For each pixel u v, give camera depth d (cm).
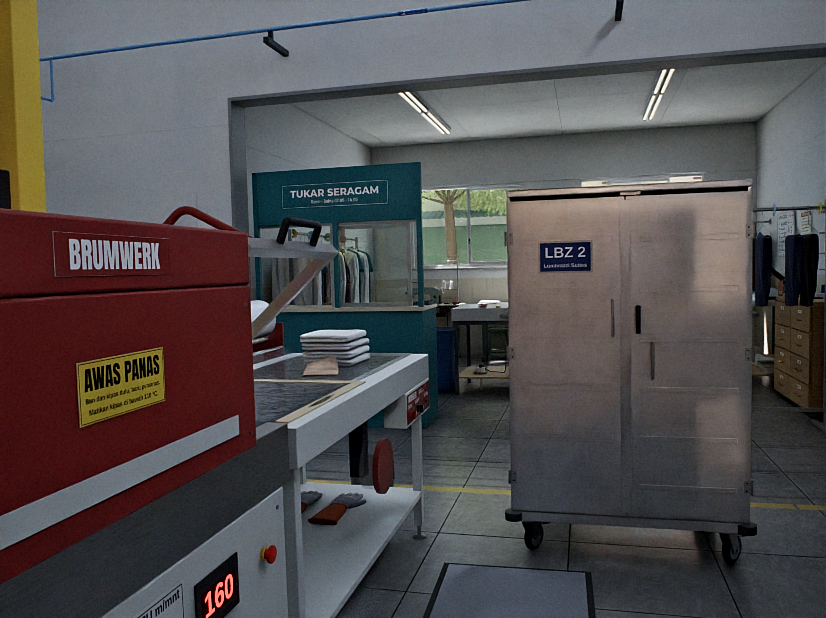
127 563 107.6
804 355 522.1
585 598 248.7
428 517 338.1
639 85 667.0
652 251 267.2
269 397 209.8
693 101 737.1
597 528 317.7
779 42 428.0
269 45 483.7
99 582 101.2
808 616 231.9
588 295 274.3
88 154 557.7
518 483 286.4
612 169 894.9
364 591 260.9
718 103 748.4
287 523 176.0
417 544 304.8
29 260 85.3
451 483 391.0
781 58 442.8
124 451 102.8
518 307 281.5
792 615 233.0
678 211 263.9
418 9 455.7
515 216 279.4
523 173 923.5
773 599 244.8
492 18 470.9
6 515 81.1
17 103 187.8
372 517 277.7
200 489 128.5
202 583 127.8
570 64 460.3
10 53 186.3
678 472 270.3
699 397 266.6
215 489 133.7
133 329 105.2
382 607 248.0
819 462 410.2
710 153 864.3
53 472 88.8
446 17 478.6
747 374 261.6
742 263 259.5
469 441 485.4
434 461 436.9
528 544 291.5
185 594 123.1
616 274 271.1
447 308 902.1
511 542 304.3
